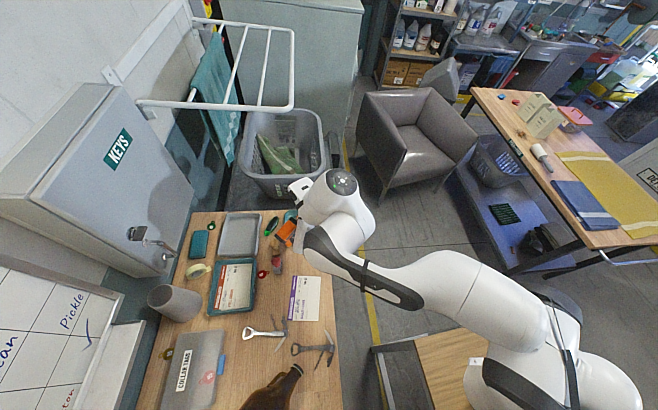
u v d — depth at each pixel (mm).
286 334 674
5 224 327
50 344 367
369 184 2230
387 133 1624
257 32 1118
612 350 1663
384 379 1262
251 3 1026
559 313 365
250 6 1034
